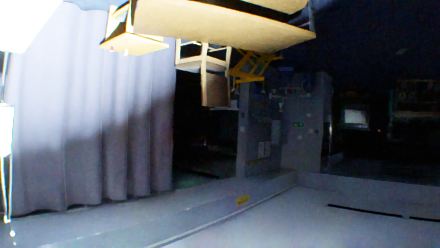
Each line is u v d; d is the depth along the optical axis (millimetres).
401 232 2430
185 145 8850
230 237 2570
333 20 2264
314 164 4765
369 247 2188
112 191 2412
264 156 4521
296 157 5016
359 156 9655
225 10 1370
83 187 2170
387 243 2217
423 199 3331
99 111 2240
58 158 1924
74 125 2133
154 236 2181
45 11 525
